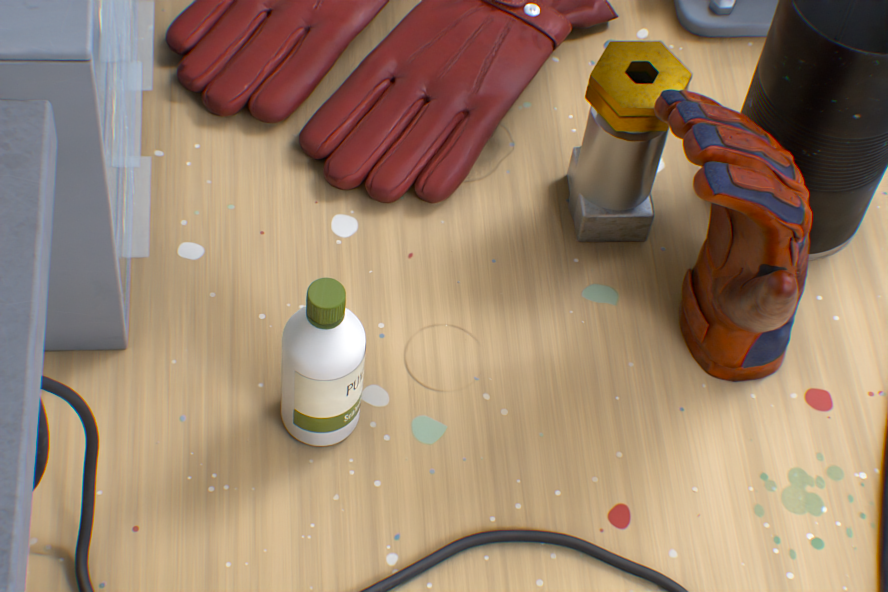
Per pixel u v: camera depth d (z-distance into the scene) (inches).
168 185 45.82
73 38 34.27
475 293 44.58
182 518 40.25
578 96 48.78
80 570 38.97
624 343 44.04
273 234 45.17
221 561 39.70
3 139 20.13
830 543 41.21
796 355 44.24
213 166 46.31
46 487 40.46
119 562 39.51
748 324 39.55
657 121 42.07
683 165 47.61
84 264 39.76
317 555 39.97
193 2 48.64
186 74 47.20
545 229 45.96
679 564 40.57
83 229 38.69
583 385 43.21
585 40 50.04
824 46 40.01
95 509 40.22
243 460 41.25
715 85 49.40
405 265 44.92
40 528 39.85
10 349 18.51
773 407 43.28
